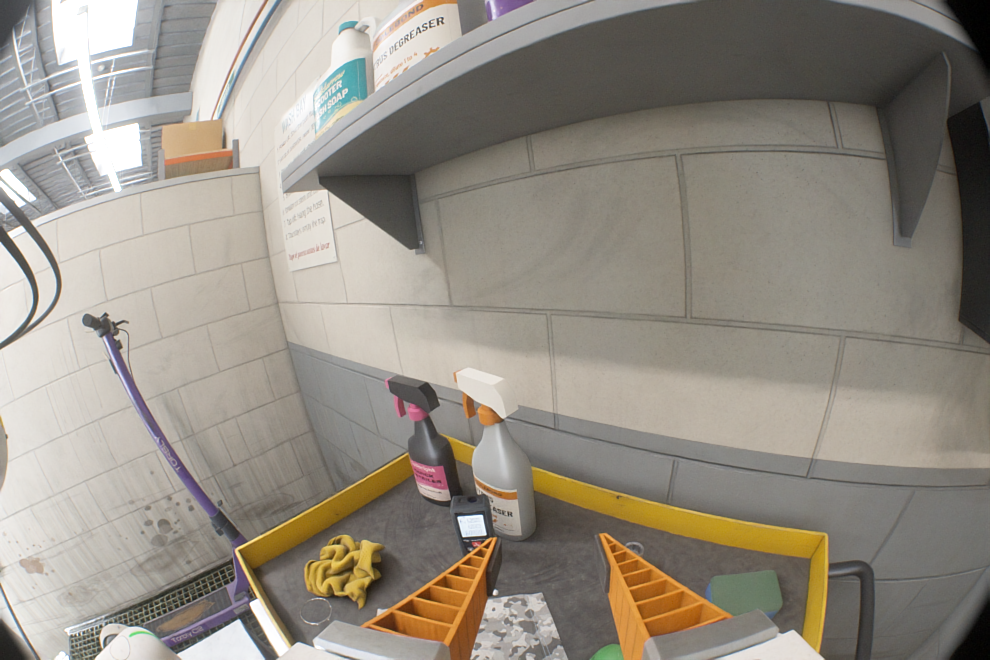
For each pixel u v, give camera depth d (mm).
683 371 410
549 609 354
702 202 338
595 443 528
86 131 1765
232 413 1204
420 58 315
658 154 351
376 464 1112
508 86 273
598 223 430
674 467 447
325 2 648
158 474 920
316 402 1341
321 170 451
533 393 583
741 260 327
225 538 1125
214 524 799
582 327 491
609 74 247
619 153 381
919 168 110
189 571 948
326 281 965
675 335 406
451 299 644
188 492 1019
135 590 689
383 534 517
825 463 292
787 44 128
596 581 384
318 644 51
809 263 273
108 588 569
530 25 189
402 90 284
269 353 1331
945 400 151
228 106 1469
